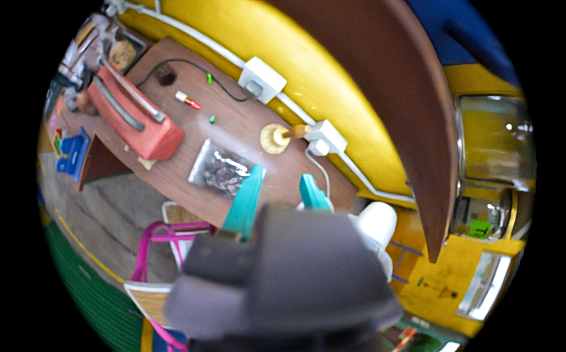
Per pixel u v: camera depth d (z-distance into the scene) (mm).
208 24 184
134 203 893
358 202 2102
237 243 53
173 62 265
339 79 205
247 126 379
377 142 285
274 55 221
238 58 254
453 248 825
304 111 342
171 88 278
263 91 291
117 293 573
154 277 941
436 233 70
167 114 284
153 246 972
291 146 439
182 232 909
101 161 295
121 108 114
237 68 302
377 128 250
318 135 341
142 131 162
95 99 96
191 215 992
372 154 333
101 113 113
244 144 380
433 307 597
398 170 315
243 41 212
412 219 1489
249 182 119
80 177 168
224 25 182
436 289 669
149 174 275
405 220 1567
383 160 324
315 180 486
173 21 166
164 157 247
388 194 439
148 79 240
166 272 1016
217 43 230
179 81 285
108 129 200
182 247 892
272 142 375
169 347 174
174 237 507
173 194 307
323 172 499
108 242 692
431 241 90
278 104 372
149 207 968
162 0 100
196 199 335
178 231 912
